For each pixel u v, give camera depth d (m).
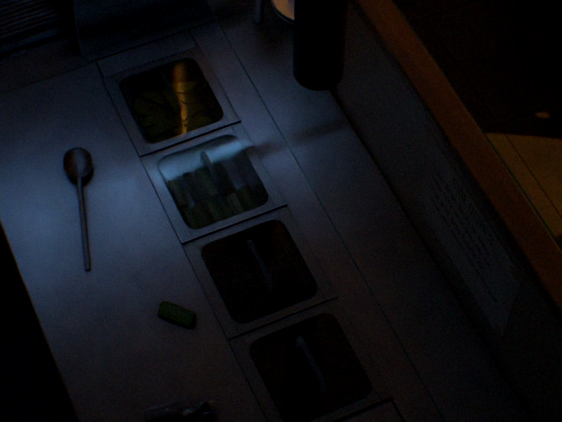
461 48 3.380
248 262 2.007
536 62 3.358
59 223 1.988
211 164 2.126
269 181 2.038
